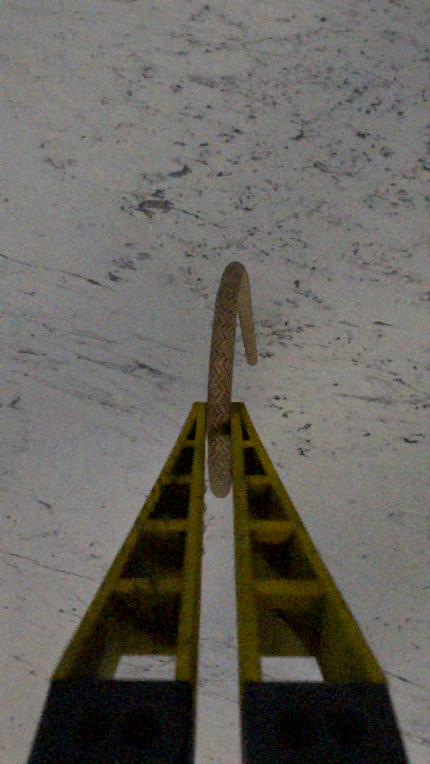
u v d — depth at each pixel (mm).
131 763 60
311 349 377
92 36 361
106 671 84
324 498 391
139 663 421
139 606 85
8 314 392
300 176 362
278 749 61
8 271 388
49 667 428
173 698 67
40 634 425
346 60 350
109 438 398
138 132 367
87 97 367
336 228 364
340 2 345
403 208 359
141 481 401
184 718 65
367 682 68
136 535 95
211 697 420
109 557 411
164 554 100
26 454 405
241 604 80
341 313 372
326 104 354
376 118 353
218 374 136
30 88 369
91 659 77
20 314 391
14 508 412
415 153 354
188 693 68
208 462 148
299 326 375
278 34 351
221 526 400
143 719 64
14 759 443
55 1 360
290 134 359
